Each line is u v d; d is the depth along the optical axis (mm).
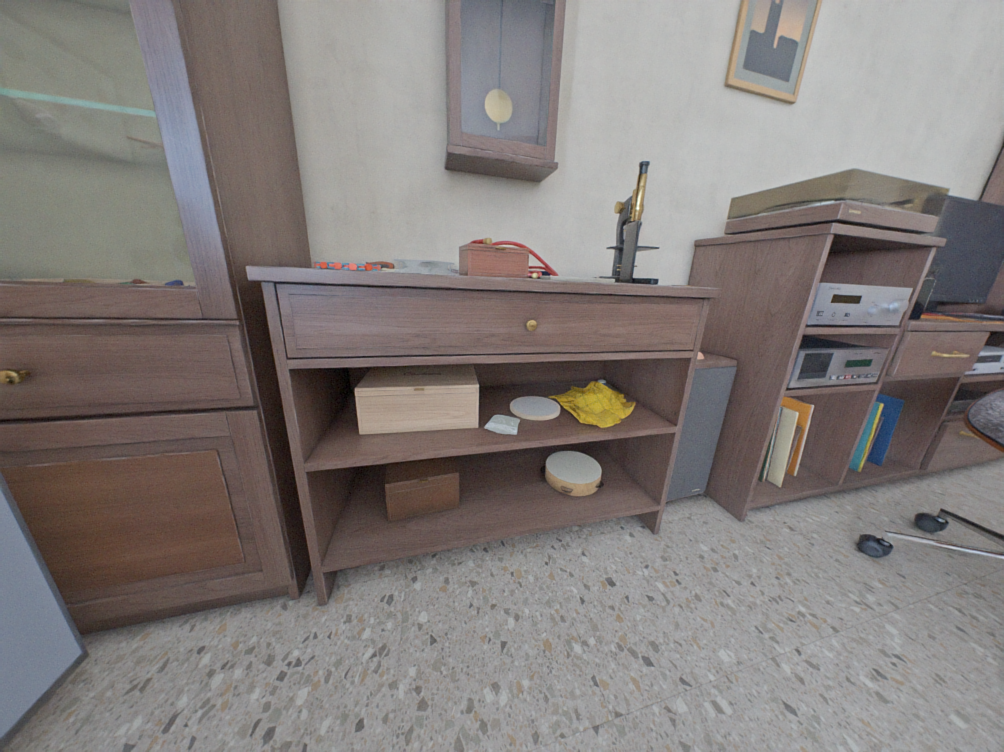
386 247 963
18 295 471
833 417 1200
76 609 618
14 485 537
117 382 532
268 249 668
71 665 559
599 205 1104
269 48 698
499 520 889
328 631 702
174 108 459
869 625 772
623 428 876
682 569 899
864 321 963
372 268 639
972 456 1393
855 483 1223
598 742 554
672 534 1022
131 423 555
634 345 783
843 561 952
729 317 1107
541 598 798
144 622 701
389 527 846
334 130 850
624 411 948
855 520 1126
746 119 1160
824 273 1214
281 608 744
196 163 482
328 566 729
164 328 530
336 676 626
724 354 1130
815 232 845
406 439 763
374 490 984
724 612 786
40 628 519
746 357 1051
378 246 957
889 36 1222
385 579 826
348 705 585
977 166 1560
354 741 541
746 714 600
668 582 857
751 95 1139
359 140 871
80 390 521
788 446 1113
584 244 1130
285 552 703
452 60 764
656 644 709
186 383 559
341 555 756
